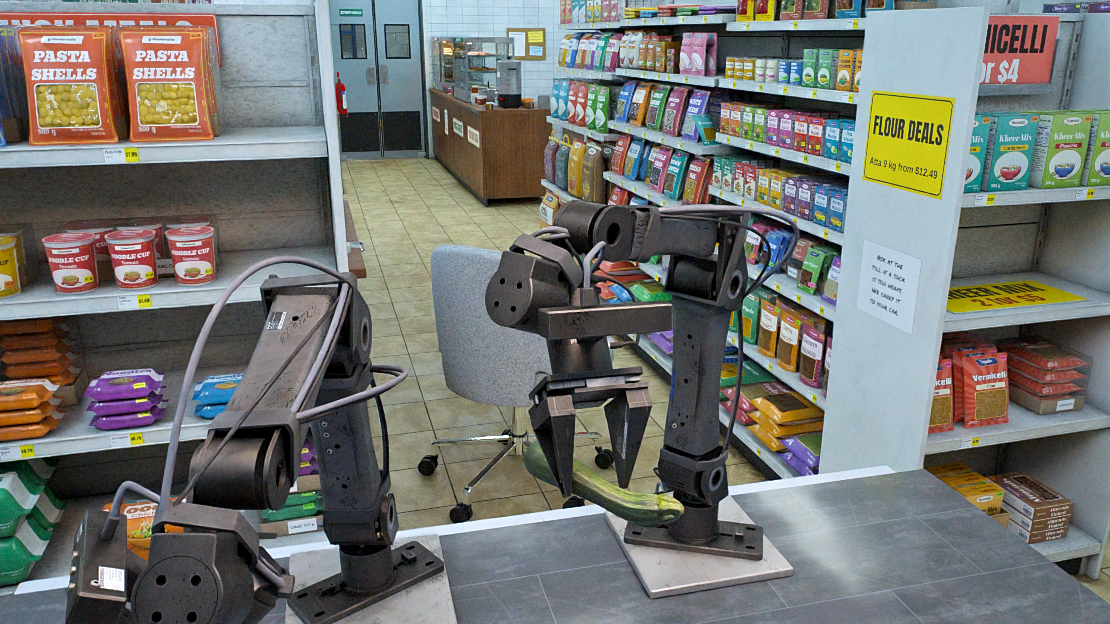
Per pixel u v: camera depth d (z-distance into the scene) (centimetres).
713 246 101.6
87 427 171.9
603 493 84.0
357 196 861.2
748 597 108.9
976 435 232.1
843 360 250.8
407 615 103.4
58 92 156.8
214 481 64.2
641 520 82.2
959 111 197.6
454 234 697.8
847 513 128.1
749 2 330.0
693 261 106.3
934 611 106.3
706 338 106.3
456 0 1073.1
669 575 111.2
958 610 106.5
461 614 105.6
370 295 533.8
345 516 99.7
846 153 271.9
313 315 79.4
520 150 800.2
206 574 55.5
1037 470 273.0
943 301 208.7
